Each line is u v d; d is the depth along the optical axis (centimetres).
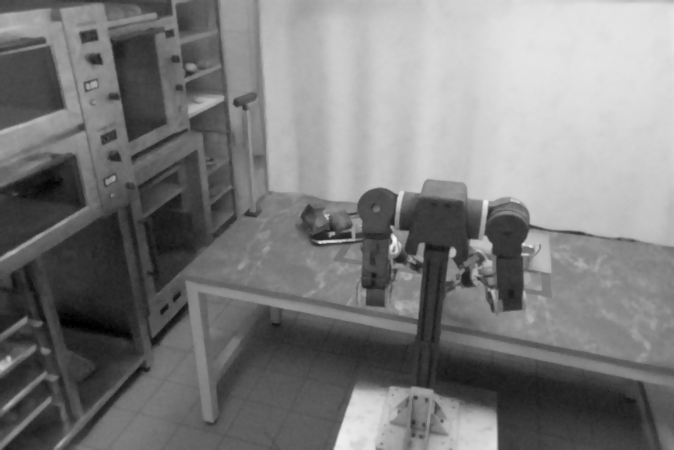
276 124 241.6
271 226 224.7
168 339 273.5
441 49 207.7
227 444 216.8
